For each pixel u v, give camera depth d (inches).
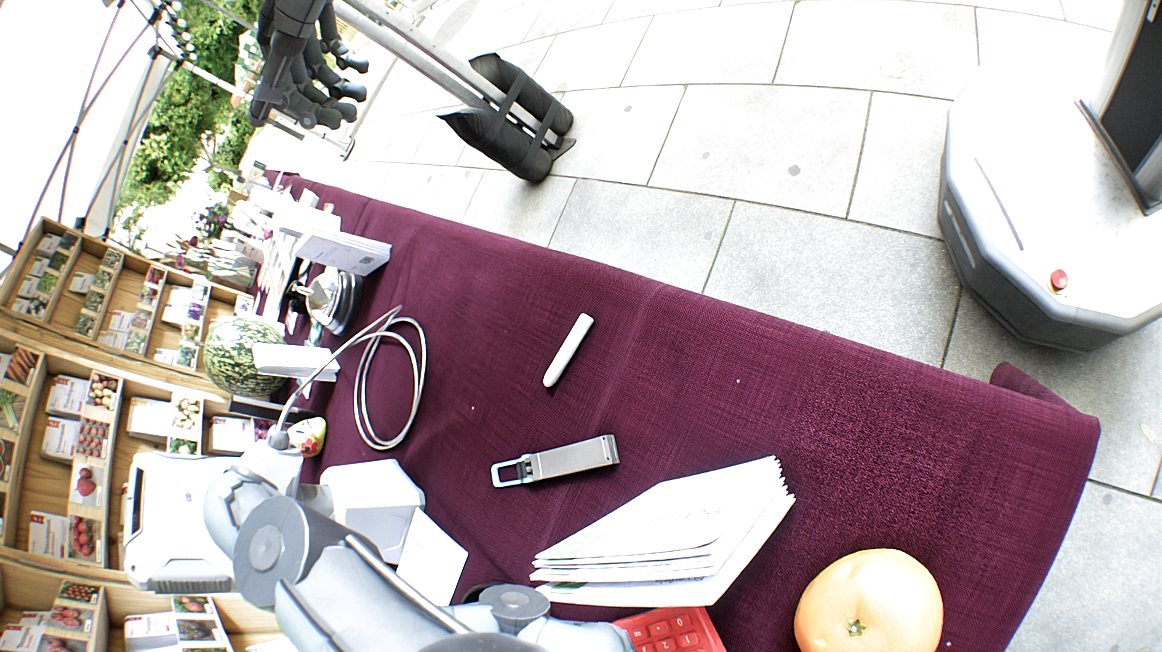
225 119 1130.74
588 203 55.26
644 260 47.41
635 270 47.69
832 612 4.93
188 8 244.13
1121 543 12.14
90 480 10.55
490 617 2.83
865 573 5.02
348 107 11.90
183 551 6.15
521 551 10.59
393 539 12.59
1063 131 17.43
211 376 21.44
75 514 8.56
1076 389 19.32
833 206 36.72
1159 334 14.88
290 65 9.21
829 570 5.65
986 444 5.55
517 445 11.93
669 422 9.58
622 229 50.61
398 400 16.31
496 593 3.23
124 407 16.44
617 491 9.69
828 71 40.76
